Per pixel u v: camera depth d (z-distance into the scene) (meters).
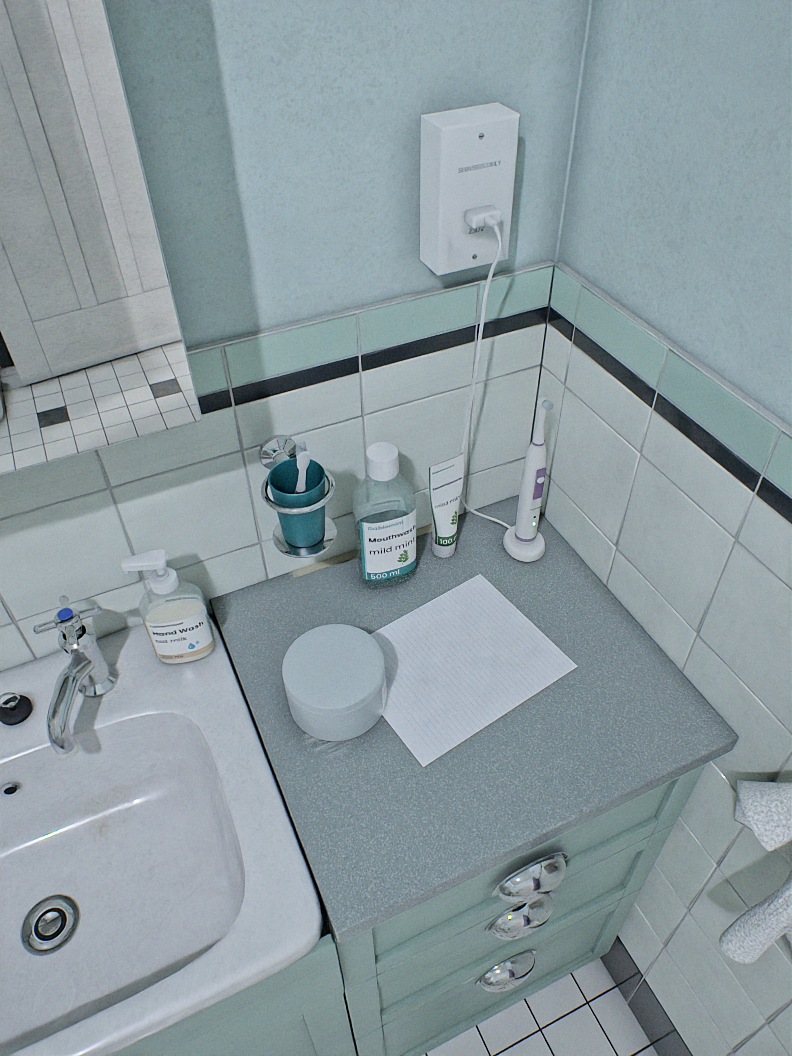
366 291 0.846
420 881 0.762
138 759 0.953
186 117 0.664
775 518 0.722
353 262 0.818
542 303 0.952
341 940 0.746
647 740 0.868
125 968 0.842
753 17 0.596
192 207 0.713
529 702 0.906
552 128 0.816
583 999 1.432
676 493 0.843
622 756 0.854
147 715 0.912
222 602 1.027
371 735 0.880
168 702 0.917
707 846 1.005
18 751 0.876
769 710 0.815
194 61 0.640
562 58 0.772
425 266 0.858
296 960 0.736
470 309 0.911
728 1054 1.130
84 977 0.837
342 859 0.780
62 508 0.849
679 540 0.864
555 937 1.157
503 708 0.900
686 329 0.765
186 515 0.928
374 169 0.763
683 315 0.763
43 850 0.934
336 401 0.914
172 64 0.635
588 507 1.018
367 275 0.834
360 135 0.736
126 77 0.627
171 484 0.890
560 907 1.091
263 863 0.778
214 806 0.923
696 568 0.851
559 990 1.443
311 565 1.070
